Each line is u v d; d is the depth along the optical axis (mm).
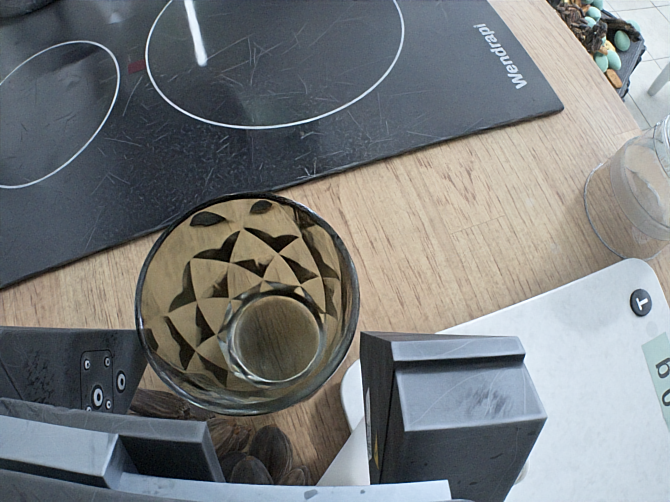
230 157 295
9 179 294
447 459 72
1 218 283
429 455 71
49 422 61
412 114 306
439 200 290
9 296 269
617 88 1282
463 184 293
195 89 316
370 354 126
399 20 339
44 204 286
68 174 294
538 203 289
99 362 128
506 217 285
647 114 1421
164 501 52
